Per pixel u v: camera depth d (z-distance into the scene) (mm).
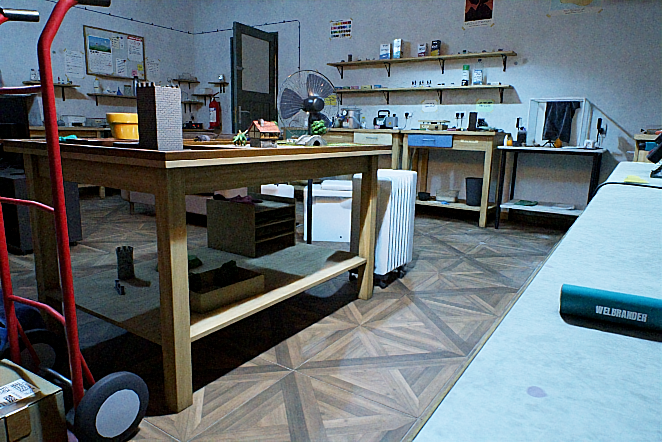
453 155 4840
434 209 5035
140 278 1903
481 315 2168
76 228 3168
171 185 1245
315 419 1359
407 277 2703
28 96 4777
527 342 191
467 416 140
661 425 138
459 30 4616
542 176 4393
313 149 1684
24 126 2942
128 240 3397
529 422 138
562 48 4142
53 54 5163
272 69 5915
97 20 5520
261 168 1567
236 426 1318
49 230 1722
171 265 1280
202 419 1346
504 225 4316
